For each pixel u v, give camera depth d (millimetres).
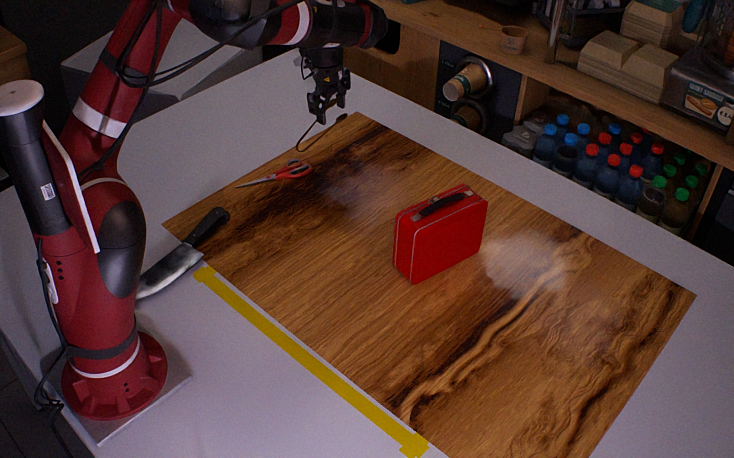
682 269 1462
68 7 2668
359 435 1148
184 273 1441
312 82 2069
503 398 1206
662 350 1287
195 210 1598
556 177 1717
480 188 1675
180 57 2262
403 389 1221
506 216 1594
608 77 1789
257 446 1128
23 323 1320
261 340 1306
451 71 2085
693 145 1589
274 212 1596
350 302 1383
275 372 1248
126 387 1153
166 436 1137
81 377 1123
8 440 1961
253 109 1947
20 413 2040
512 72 1918
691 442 1124
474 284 1424
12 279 1415
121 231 1000
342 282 1426
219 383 1226
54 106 2846
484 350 1290
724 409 1175
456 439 1141
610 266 1468
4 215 1579
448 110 2177
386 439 1143
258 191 1655
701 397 1198
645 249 1512
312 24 1103
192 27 2447
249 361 1266
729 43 1559
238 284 1417
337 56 1459
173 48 2315
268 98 1995
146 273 1414
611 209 1621
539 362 1268
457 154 1786
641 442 1129
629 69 1730
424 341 1307
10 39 2056
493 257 1487
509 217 1592
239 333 1318
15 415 2033
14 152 830
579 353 1283
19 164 843
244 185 1662
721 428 1143
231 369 1251
